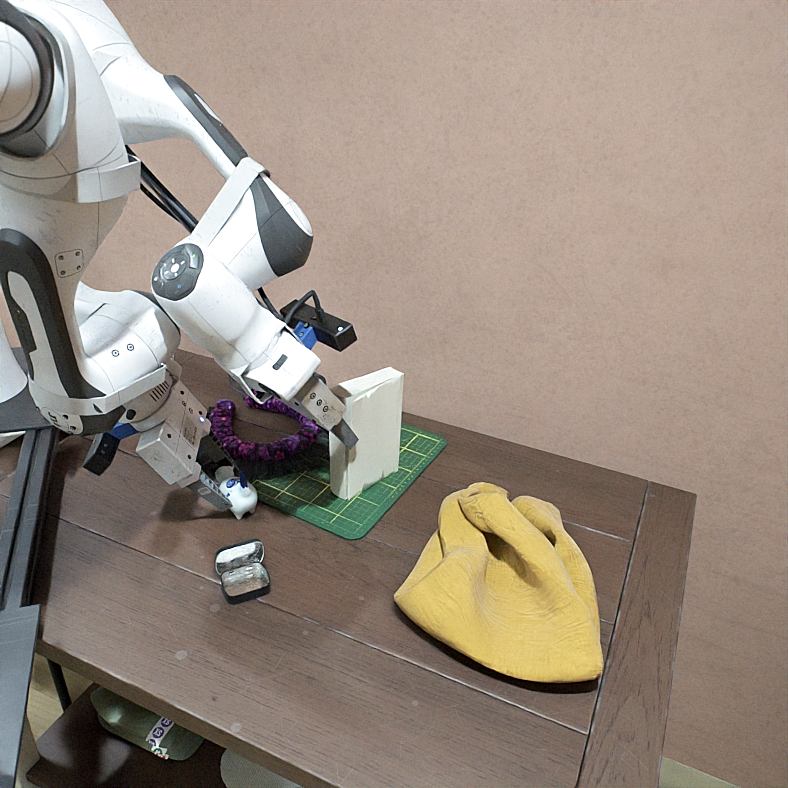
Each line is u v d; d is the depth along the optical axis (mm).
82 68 553
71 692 1614
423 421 1256
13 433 1409
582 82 932
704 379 1045
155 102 788
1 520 993
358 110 1080
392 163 1096
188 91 800
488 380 1202
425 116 1040
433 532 1008
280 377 810
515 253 1078
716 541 1159
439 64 998
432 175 1077
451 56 986
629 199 974
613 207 987
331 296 1259
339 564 947
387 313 1226
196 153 1241
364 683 791
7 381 1172
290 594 898
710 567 1186
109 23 789
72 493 1049
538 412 1189
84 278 1509
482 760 719
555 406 1170
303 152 1152
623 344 1072
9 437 1396
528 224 1049
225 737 742
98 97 575
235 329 781
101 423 750
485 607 847
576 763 720
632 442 1141
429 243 1131
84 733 1319
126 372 762
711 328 1007
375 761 713
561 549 898
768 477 1072
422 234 1129
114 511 1018
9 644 760
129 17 1173
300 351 819
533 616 848
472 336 1176
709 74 868
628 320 1052
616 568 962
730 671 1267
